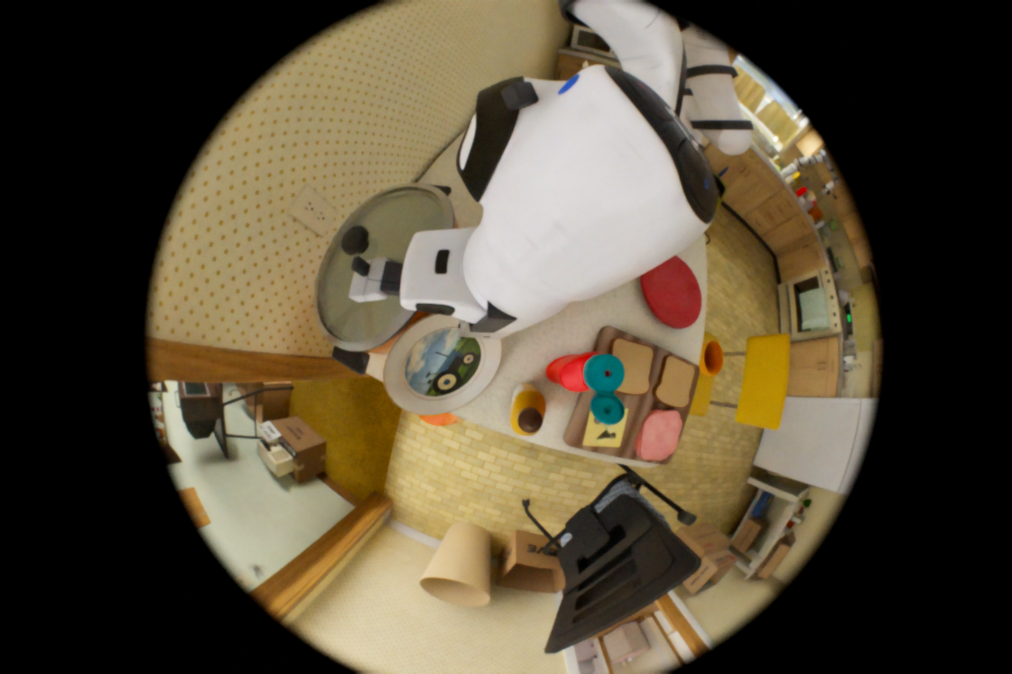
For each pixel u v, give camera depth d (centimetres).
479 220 45.4
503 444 111.5
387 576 54.6
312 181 20.6
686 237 5.1
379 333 23.7
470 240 12.9
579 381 25.3
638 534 39.1
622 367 20.9
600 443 37.9
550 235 6.7
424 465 109.5
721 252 126.7
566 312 42.9
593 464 109.7
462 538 87.3
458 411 40.8
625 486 69.1
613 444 37.8
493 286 12.1
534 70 57.0
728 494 101.5
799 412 65.6
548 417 40.7
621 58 5.3
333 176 24.5
